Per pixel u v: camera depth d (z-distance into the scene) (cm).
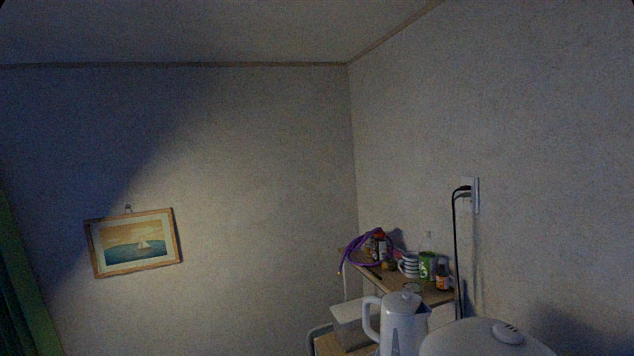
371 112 145.3
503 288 85.6
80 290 131.8
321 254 171.6
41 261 125.5
